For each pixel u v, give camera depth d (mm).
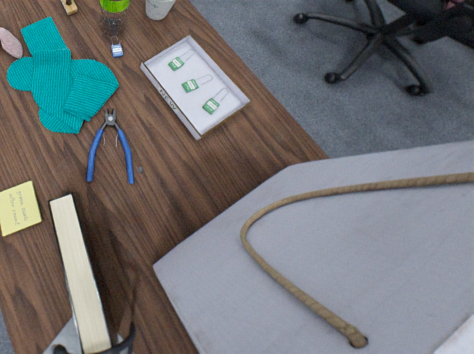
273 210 404
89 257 392
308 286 232
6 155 603
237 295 277
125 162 581
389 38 1313
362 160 383
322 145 1269
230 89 627
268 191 488
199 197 546
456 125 1267
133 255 514
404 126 1280
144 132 604
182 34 697
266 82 1407
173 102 597
